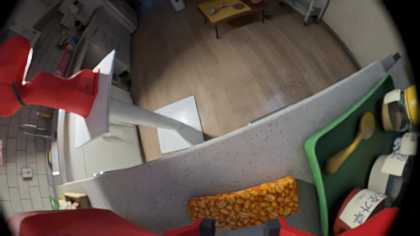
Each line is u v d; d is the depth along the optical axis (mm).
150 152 1167
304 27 816
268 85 900
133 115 565
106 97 309
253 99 927
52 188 452
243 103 950
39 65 504
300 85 802
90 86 335
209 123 1017
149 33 1567
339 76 650
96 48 910
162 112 1173
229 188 117
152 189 147
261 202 92
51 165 526
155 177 148
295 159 99
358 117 70
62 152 412
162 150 1107
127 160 918
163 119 820
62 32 738
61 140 427
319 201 72
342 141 78
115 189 173
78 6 677
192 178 132
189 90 1130
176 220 129
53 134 592
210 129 1006
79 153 540
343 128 79
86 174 534
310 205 81
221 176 122
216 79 1059
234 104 973
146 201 148
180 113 1104
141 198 151
